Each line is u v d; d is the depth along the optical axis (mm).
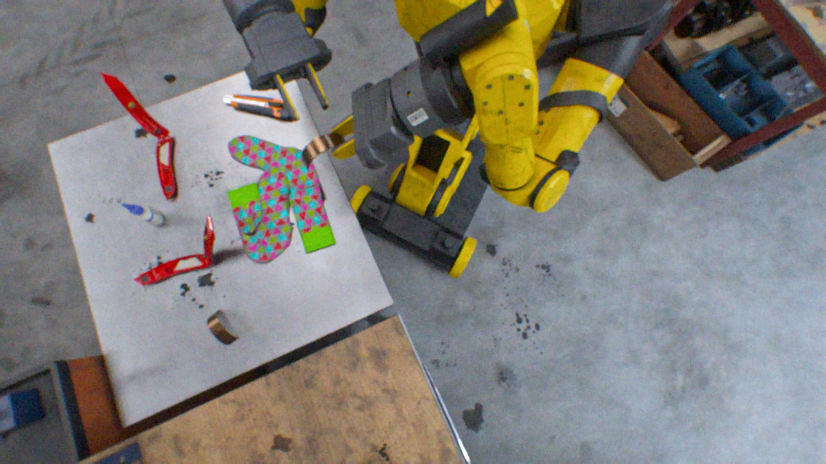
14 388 673
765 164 1806
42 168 1759
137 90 1857
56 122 1813
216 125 837
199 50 1912
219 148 824
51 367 662
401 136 443
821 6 947
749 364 1597
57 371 661
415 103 401
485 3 325
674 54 1766
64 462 648
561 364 1588
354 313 748
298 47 476
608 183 1775
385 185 1580
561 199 1754
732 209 1753
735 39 1789
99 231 779
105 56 1898
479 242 1703
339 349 732
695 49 1774
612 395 1563
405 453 692
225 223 786
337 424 702
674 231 1726
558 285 1663
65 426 641
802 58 989
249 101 841
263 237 769
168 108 845
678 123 1749
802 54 985
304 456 689
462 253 1487
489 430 1527
